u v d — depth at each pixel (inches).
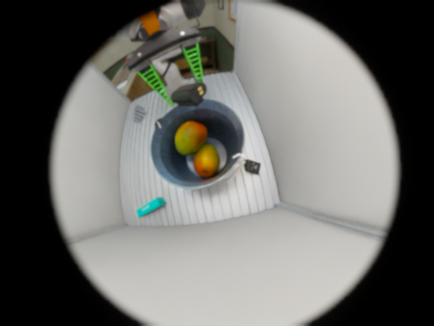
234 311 2.34
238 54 18.26
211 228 15.44
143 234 13.66
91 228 8.98
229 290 3.85
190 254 8.46
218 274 5.45
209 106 13.25
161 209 19.07
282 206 17.34
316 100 6.61
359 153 3.96
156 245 10.18
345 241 3.75
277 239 8.40
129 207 19.01
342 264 2.39
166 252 8.70
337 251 3.50
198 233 13.97
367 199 3.37
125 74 27.09
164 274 5.21
